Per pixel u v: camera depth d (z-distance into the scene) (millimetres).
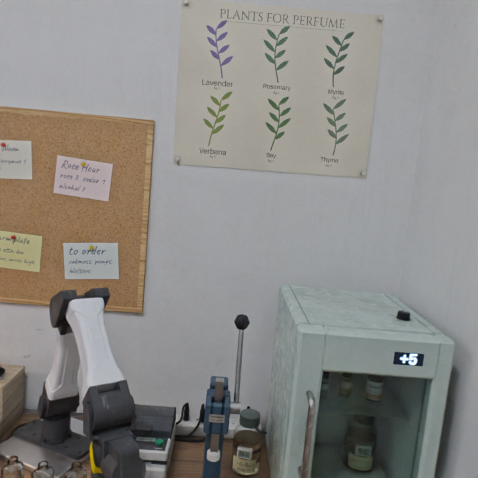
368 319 920
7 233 1166
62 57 1124
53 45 1120
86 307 871
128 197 1161
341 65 1138
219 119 1149
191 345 1230
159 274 1202
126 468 708
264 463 1105
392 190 1185
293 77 1138
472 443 825
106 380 790
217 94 1142
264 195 1180
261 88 1141
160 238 1189
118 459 701
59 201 1159
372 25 1128
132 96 1140
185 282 1206
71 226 1168
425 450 859
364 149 1168
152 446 995
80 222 1167
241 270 1205
